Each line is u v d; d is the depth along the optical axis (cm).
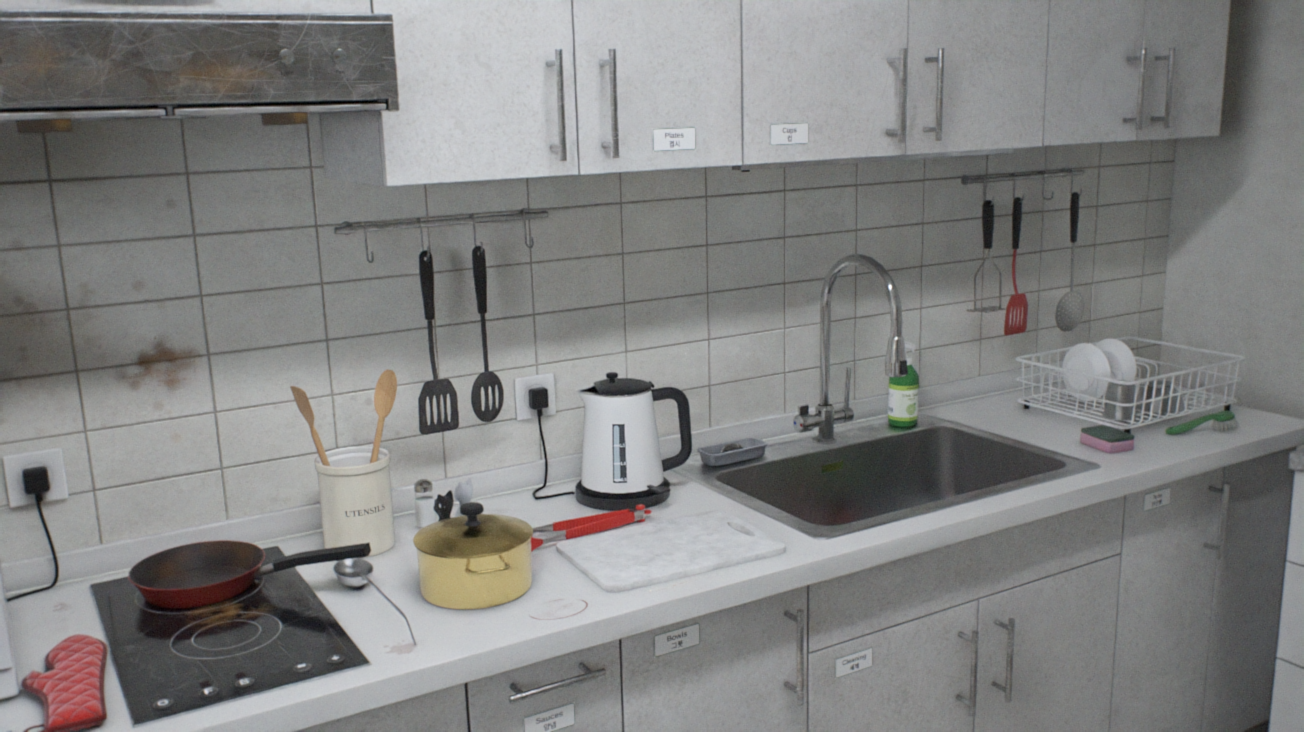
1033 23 232.3
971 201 277.9
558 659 172.4
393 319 210.6
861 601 202.0
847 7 208.5
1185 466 236.0
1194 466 237.5
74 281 183.2
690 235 239.5
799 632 190.3
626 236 231.9
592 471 216.8
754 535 198.8
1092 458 238.0
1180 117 260.2
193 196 189.7
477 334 219.5
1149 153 307.3
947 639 215.0
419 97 172.1
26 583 185.9
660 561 188.0
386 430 213.8
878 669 207.2
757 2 198.7
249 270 196.3
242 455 201.3
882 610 205.0
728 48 197.5
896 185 265.1
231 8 156.9
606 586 179.4
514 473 226.9
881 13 212.6
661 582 182.5
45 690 149.3
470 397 221.1
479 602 174.1
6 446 182.5
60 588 186.9
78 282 183.5
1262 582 265.6
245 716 145.6
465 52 174.4
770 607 191.7
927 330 278.2
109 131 181.8
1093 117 245.9
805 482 247.0
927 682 214.3
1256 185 294.4
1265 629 269.8
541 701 172.3
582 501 218.3
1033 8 231.5
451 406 211.9
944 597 212.5
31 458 183.7
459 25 173.2
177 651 162.3
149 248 187.8
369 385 210.6
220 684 152.5
